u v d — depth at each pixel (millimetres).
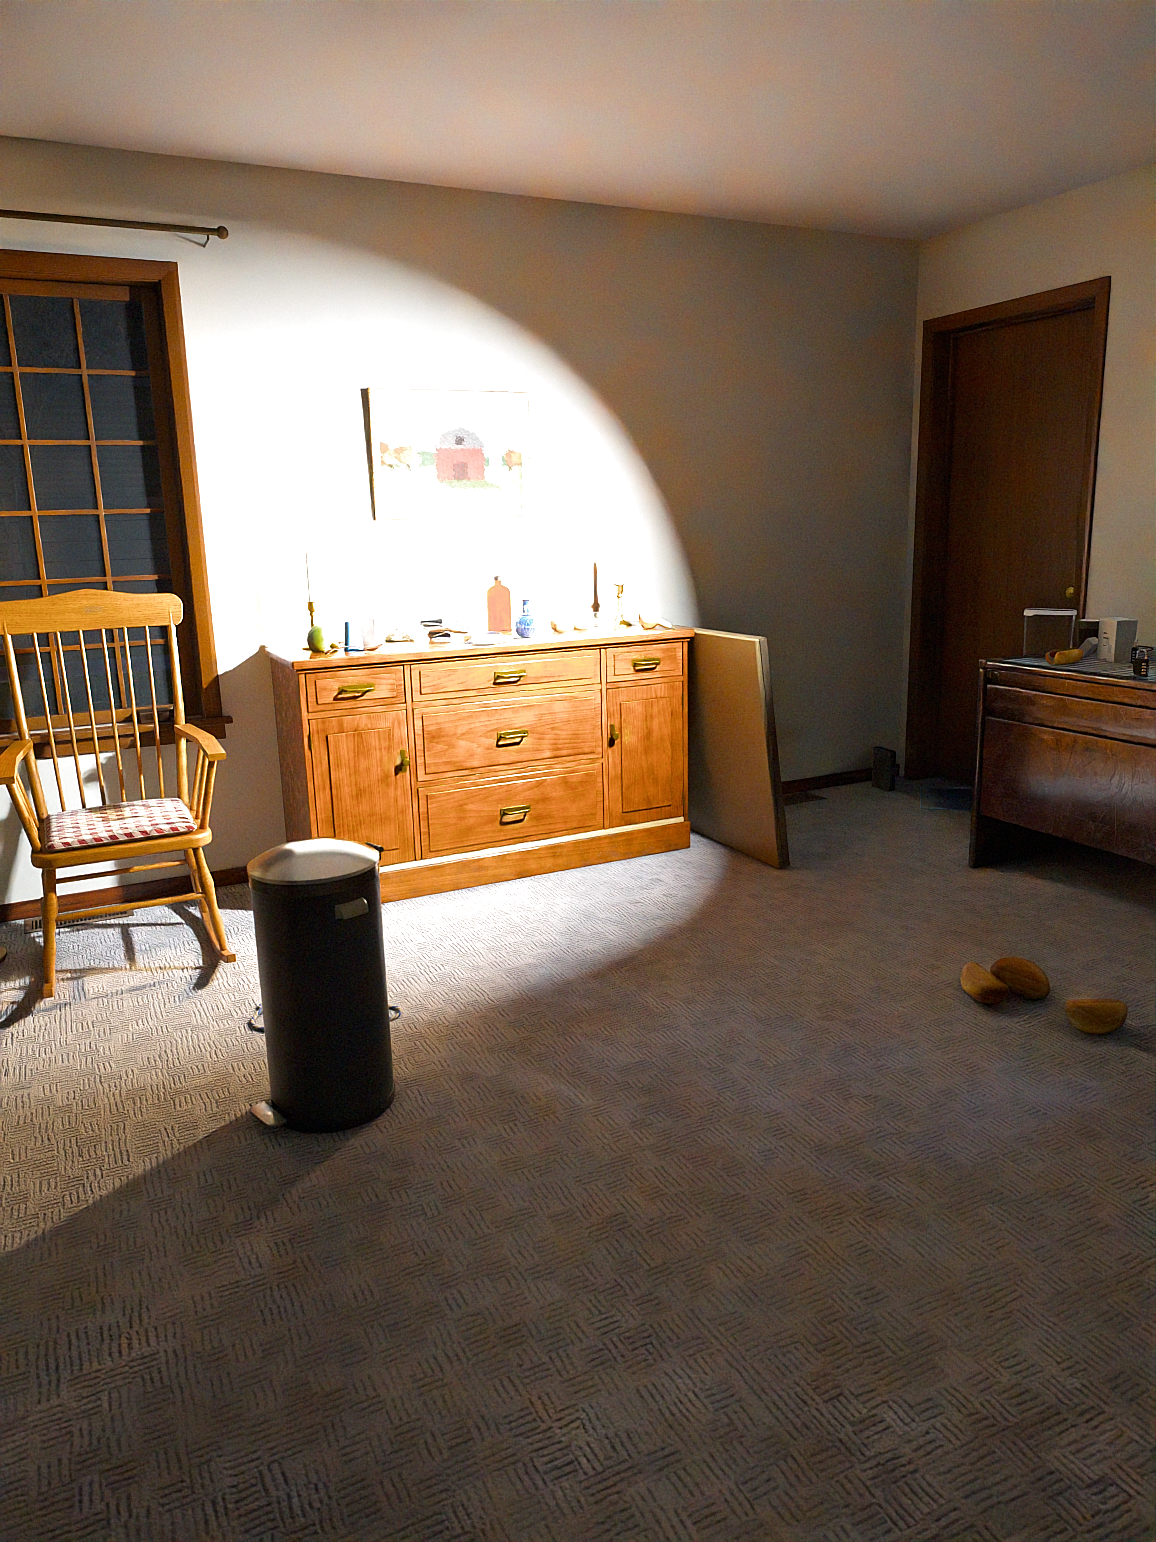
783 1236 1925
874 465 4871
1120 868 3836
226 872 3902
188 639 3784
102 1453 1510
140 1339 1722
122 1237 1972
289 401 3709
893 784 4988
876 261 4671
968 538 4865
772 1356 1651
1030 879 3747
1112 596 4106
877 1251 1880
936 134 3418
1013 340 4519
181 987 3050
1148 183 3783
